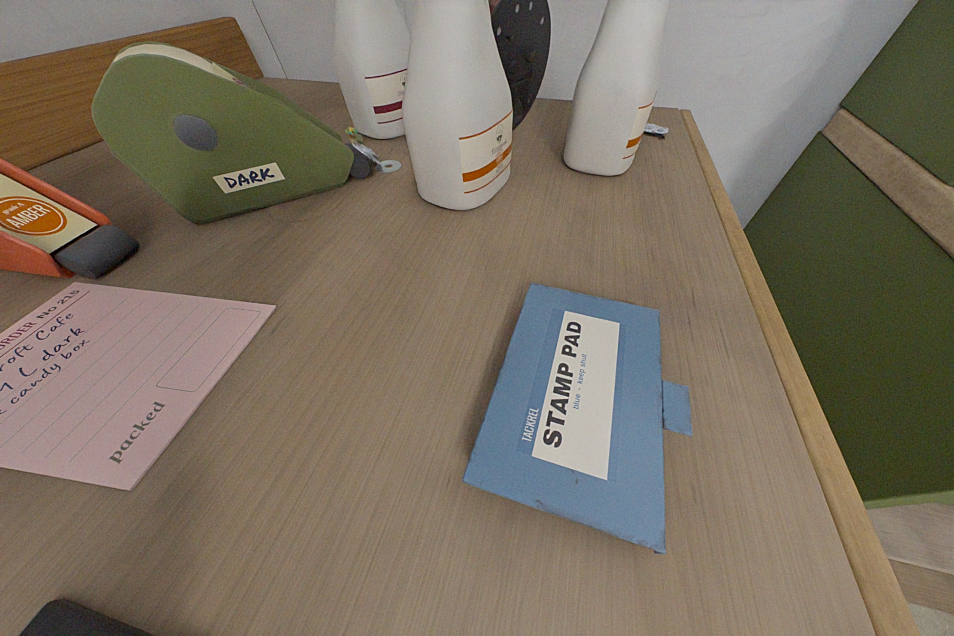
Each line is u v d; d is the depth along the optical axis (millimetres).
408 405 148
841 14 356
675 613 102
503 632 100
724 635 99
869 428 304
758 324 179
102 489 125
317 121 263
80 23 322
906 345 286
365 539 115
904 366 284
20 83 282
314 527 117
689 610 103
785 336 173
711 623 101
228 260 214
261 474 129
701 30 391
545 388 136
